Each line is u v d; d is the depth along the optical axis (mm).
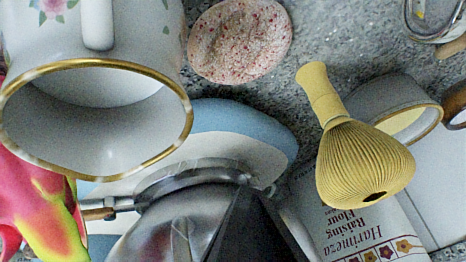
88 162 155
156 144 156
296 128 362
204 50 216
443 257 382
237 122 265
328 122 251
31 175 176
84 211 292
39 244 169
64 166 144
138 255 222
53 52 101
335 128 240
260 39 226
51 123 146
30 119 134
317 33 251
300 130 368
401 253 340
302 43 256
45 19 113
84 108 169
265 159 323
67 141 149
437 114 317
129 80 164
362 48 278
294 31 243
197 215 231
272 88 293
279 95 304
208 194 262
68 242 167
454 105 350
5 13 122
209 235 218
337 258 378
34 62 100
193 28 213
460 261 434
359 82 318
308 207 419
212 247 106
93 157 157
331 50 271
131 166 158
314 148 414
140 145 159
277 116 333
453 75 350
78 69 151
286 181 482
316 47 263
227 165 296
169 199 271
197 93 274
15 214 173
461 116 371
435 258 386
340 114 249
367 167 204
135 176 289
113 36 98
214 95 282
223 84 273
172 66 128
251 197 122
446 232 394
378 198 244
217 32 212
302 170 440
